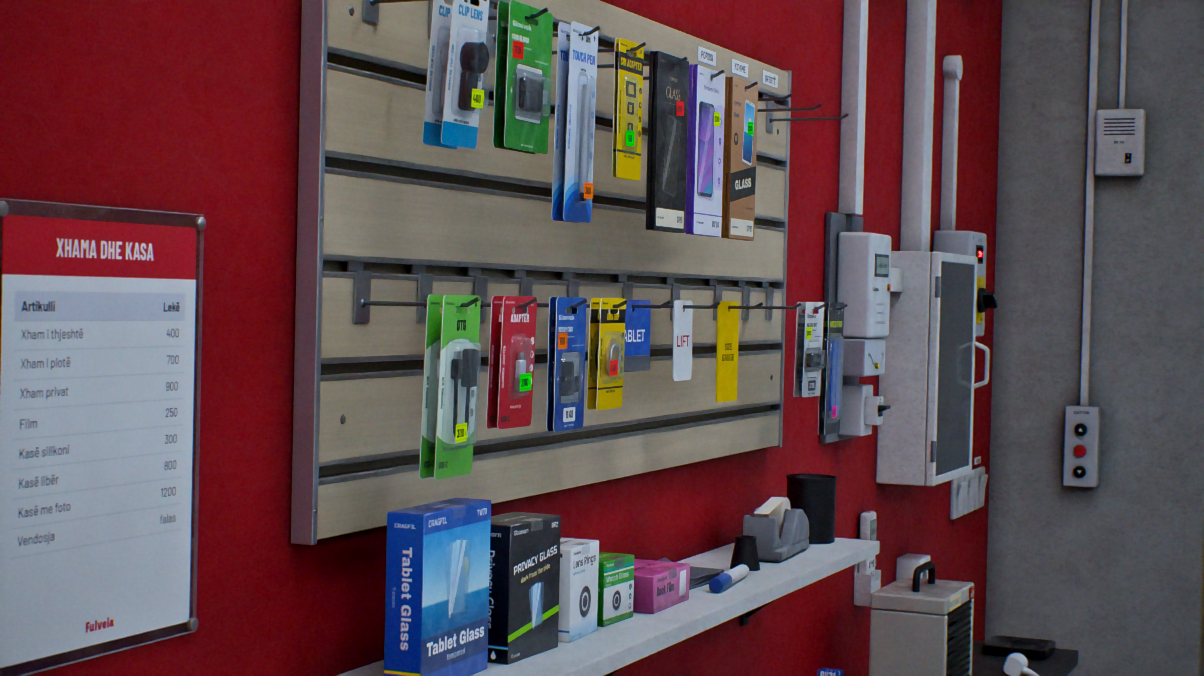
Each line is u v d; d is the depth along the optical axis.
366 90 1.602
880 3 3.166
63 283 1.274
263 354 1.505
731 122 2.157
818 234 2.880
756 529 2.369
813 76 2.833
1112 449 3.987
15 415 1.235
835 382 2.574
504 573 1.679
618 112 1.855
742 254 2.502
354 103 1.585
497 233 1.837
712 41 2.428
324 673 1.604
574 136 1.765
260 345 1.501
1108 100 3.984
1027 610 4.061
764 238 2.583
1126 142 3.937
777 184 2.628
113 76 1.323
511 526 1.677
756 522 2.369
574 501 2.072
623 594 1.921
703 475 2.445
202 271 1.427
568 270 1.991
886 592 2.921
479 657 1.643
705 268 2.374
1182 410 3.930
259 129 1.491
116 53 1.325
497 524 1.683
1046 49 4.035
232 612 1.476
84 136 1.296
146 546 1.367
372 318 1.622
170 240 1.382
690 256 2.324
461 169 1.764
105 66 1.315
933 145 3.537
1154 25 3.946
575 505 2.075
